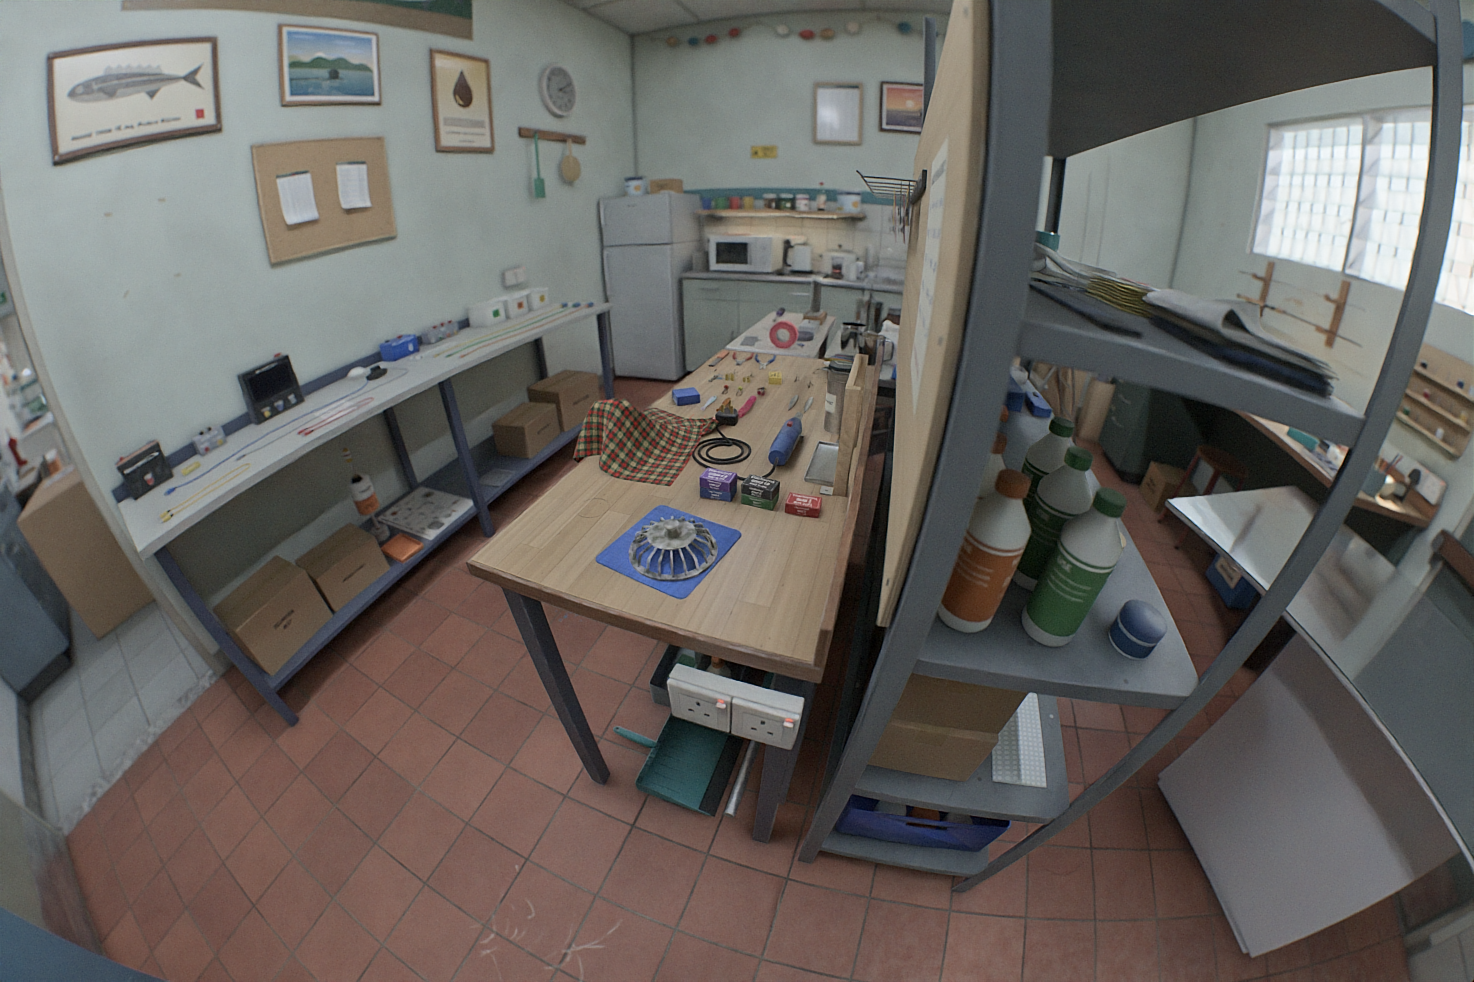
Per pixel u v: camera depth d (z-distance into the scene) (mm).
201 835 685
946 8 1988
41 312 459
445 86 1609
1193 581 1574
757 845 954
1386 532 699
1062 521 467
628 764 1146
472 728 1203
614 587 629
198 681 1132
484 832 941
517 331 2040
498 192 2191
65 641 930
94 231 551
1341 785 351
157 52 469
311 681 1256
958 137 263
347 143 1300
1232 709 698
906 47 2283
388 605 1611
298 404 1391
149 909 425
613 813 1022
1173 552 1761
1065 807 552
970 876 737
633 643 1518
